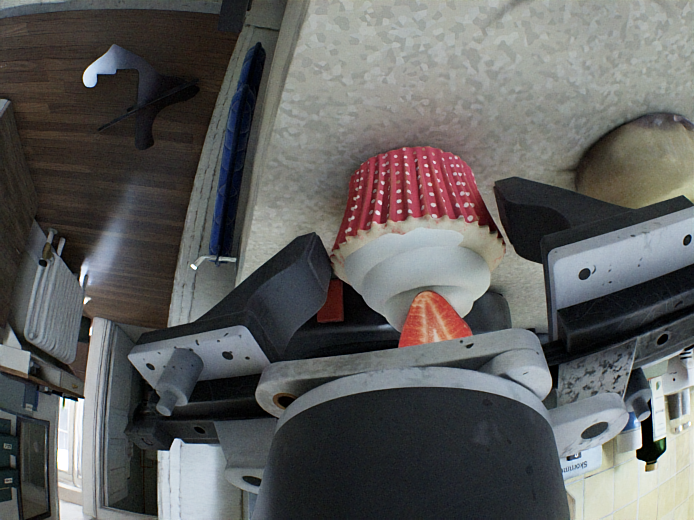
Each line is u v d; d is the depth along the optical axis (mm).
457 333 141
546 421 58
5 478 1228
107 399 3438
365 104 134
